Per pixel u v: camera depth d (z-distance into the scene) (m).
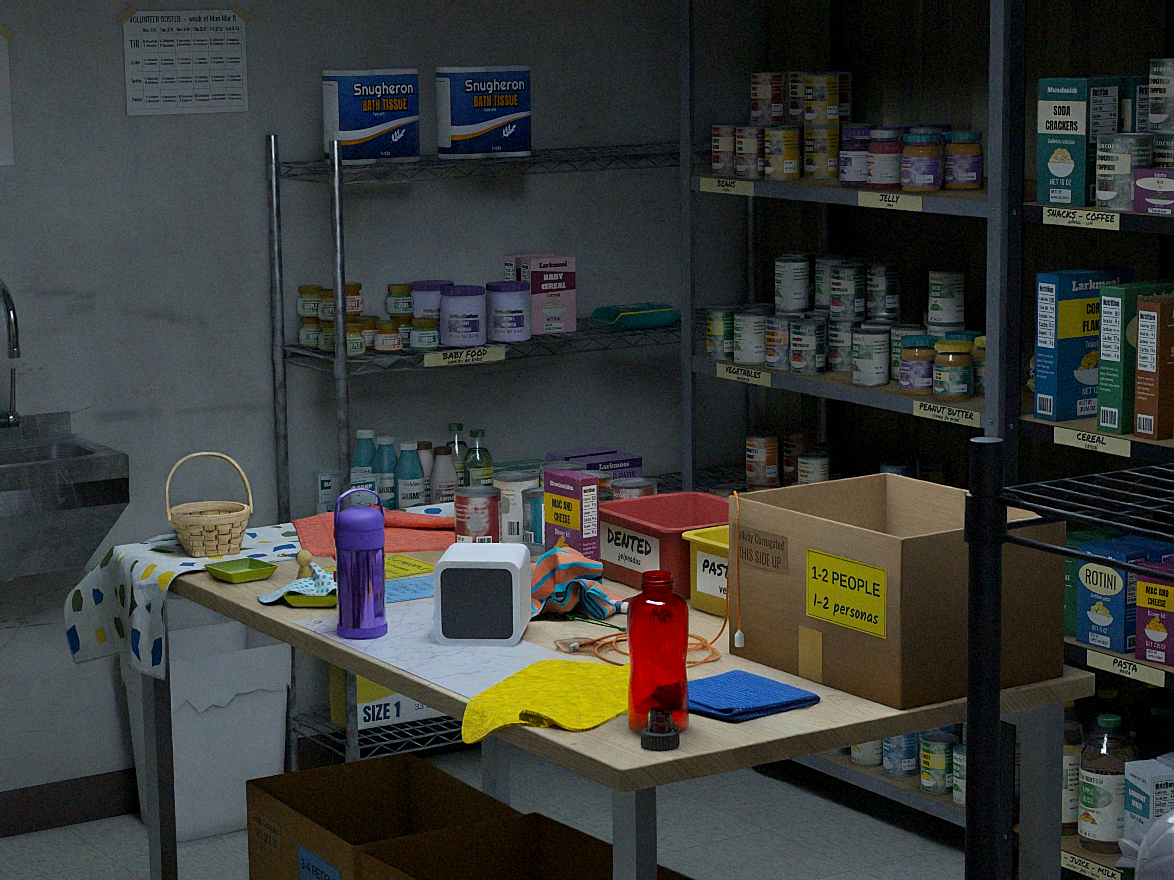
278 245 5.666
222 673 5.449
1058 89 4.825
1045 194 4.876
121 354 5.536
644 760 3.058
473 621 3.596
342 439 5.484
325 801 4.506
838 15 6.017
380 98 5.535
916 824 5.541
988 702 1.938
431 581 4.004
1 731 5.504
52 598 5.526
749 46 6.312
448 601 3.595
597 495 3.888
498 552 3.636
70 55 5.385
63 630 5.549
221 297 5.644
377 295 5.851
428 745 6.081
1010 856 5.123
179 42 5.507
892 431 6.061
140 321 5.549
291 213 5.707
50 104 5.376
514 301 5.706
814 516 3.362
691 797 5.748
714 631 3.675
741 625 3.517
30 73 5.344
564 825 4.134
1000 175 4.945
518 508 4.255
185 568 4.097
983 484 1.910
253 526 5.761
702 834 5.493
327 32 5.695
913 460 6.014
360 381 5.857
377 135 5.542
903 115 5.925
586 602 3.756
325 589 3.880
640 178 6.192
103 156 5.454
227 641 5.709
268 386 5.734
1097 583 4.867
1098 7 5.368
